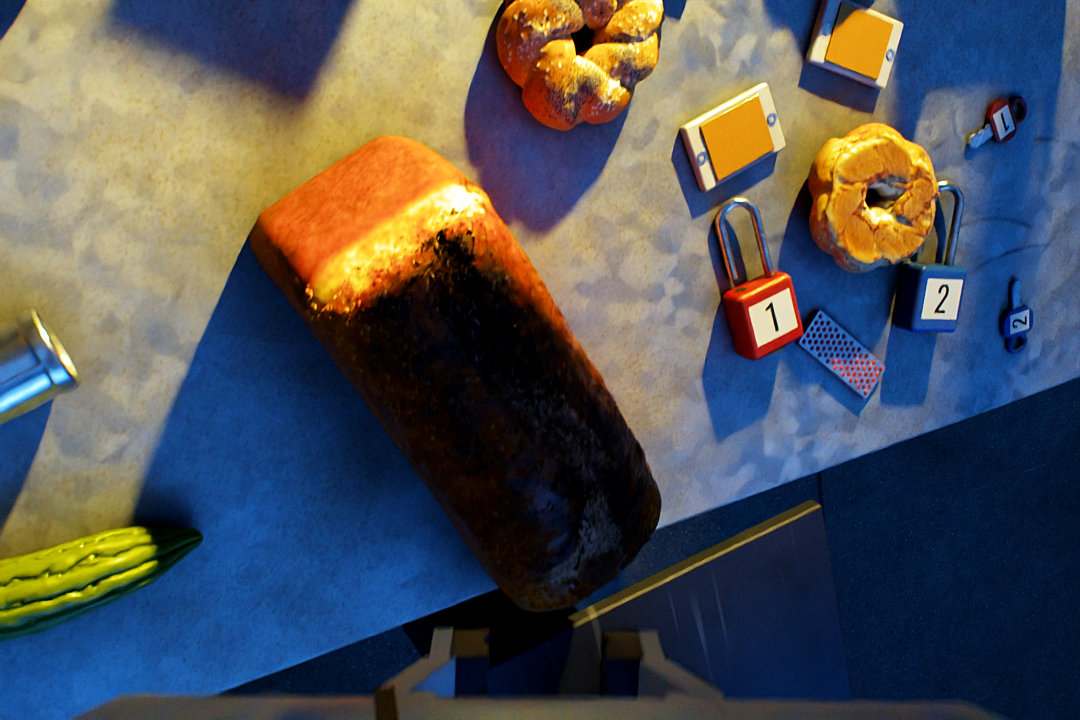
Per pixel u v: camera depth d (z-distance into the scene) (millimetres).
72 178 484
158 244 506
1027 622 2113
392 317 452
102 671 539
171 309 515
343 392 561
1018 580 2072
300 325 543
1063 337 791
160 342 516
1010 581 2063
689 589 685
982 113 709
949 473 1924
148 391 519
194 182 507
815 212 642
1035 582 2096
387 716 220
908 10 664
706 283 645
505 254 476
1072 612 2170
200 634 557
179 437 530
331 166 526
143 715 221
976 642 2059
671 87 605
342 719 223
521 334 465
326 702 229
